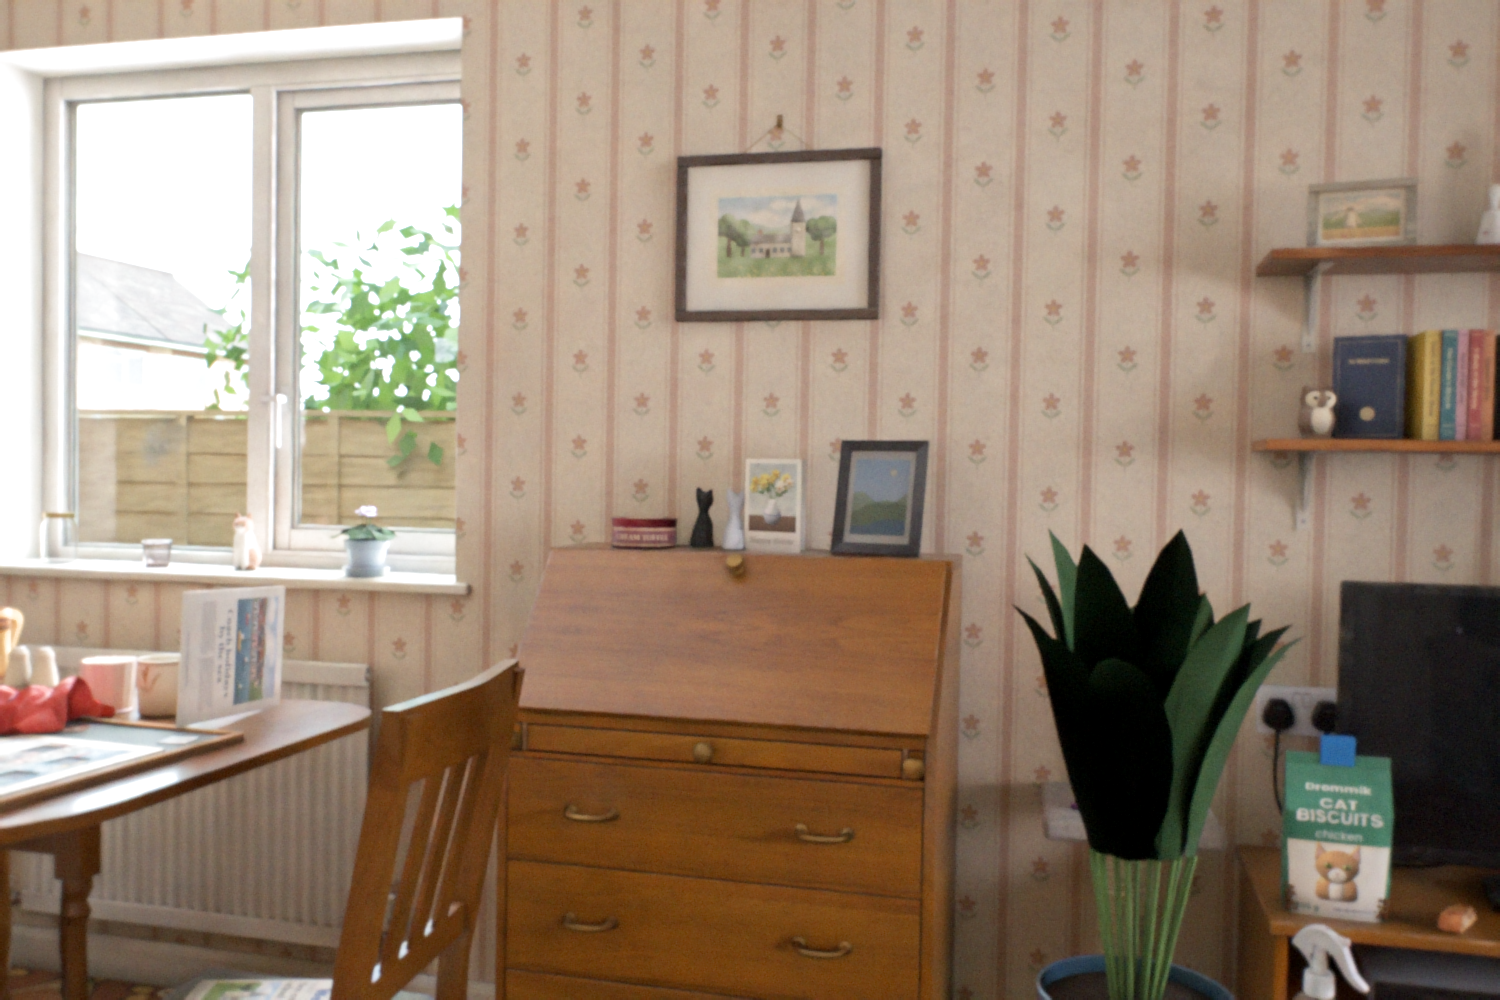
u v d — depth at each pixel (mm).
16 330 3072
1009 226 2396
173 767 1805
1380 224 2131
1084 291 2365
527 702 2165
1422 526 2233
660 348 2569
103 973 2910
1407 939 1851
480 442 2670
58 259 3132
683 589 2258
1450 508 2222
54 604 2940
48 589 2943
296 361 3013
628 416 2588
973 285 2414
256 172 2992
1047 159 2376
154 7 2841
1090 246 2361
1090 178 2358
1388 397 2155
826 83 2475
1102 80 2349
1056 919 2401
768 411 2517
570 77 2604
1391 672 2023
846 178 2458
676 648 2181
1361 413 2178
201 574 2809
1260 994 2036
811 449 2497
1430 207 2220
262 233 2992
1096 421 2364
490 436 2664
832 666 2103
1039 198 2381
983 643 2423
